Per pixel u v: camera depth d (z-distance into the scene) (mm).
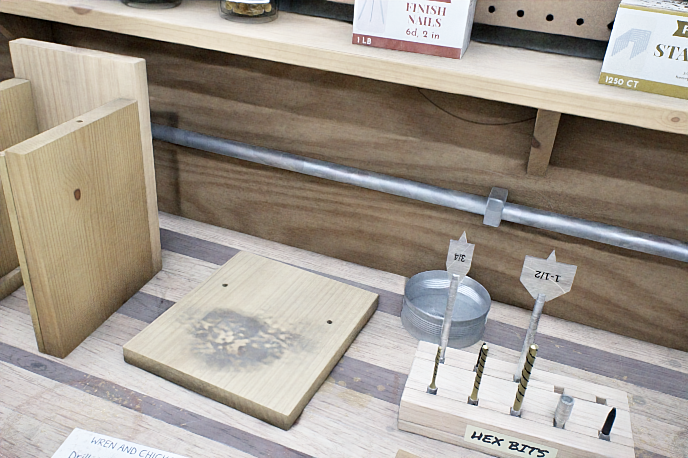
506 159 619
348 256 740
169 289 669
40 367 555
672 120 455
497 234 659
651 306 632
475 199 623
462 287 676
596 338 650
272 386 529
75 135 517
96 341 590
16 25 702
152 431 502
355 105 652
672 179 572
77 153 524
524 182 623
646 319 640
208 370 540
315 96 664
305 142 693
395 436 516
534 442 486
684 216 582
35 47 597
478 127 615
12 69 801
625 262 622
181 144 723
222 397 528
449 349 565
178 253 732
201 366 544
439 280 680
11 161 474
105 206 576
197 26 563
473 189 646
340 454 496
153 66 721
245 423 517
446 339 537
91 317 592
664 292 621
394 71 514
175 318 598
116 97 594
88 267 571
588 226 593
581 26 541
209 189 771
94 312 595
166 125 752
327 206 720
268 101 687
